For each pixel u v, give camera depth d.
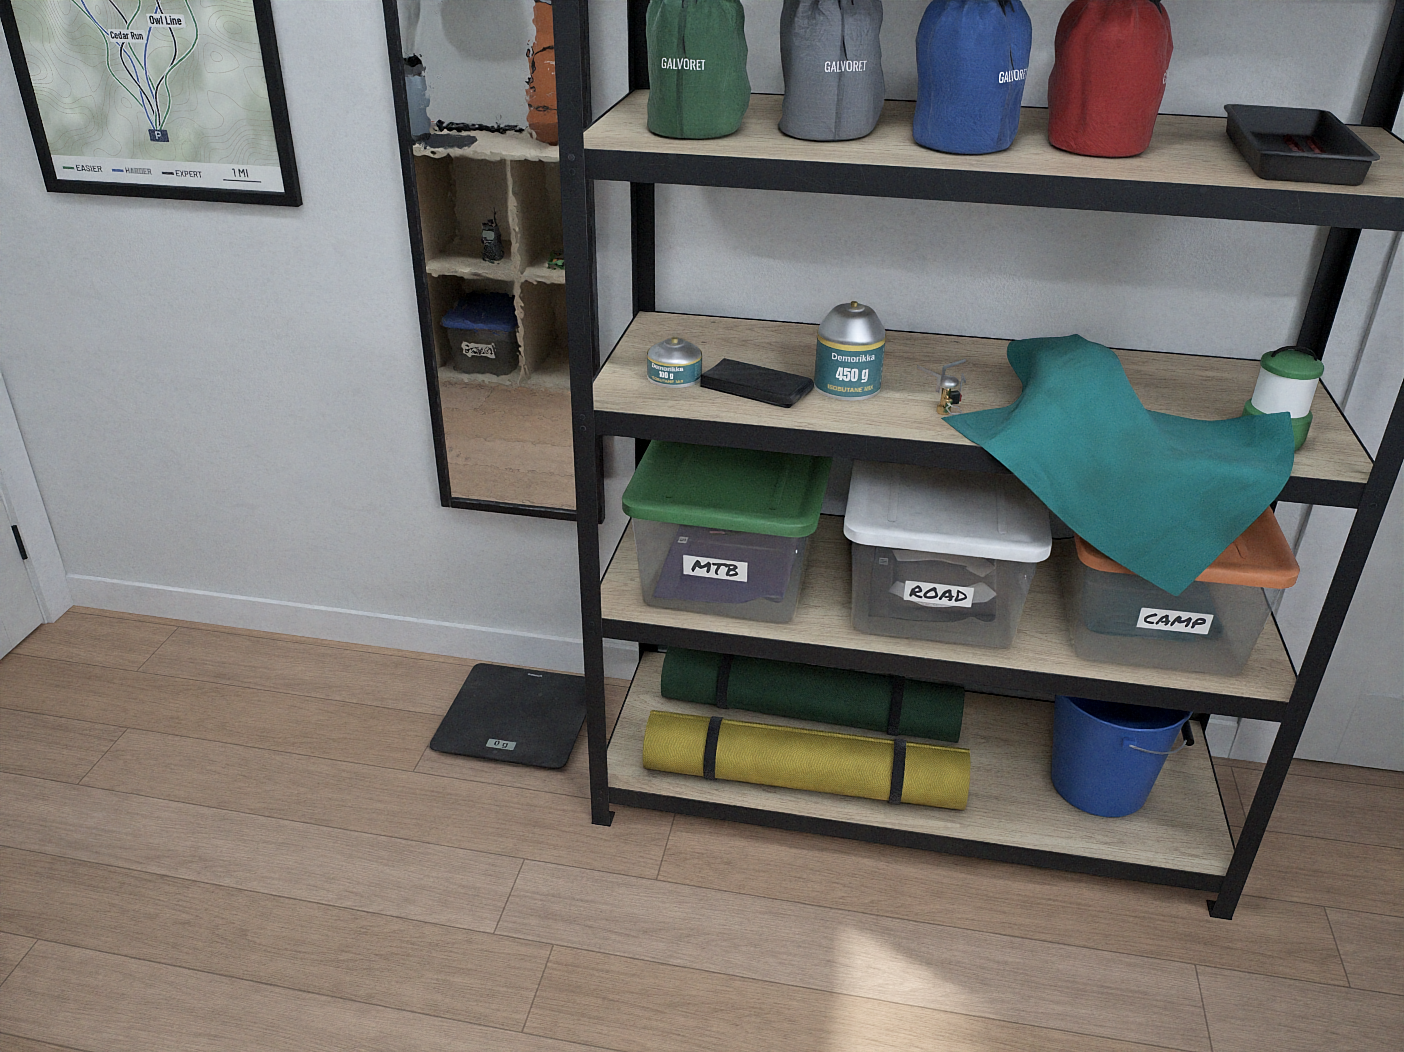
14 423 2.646
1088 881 2.175
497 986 1.973
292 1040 1.881
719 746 2.200
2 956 2.012
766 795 2.225
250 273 2.341
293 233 2.277
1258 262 1.949
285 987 1.967
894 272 2.082
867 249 2.070
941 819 2.173
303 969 1.998
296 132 2.167
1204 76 1.821
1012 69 1.547
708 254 2.133
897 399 1.864
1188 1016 1.927
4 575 2.689
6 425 2.622
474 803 2.340
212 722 2.542
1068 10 1.561
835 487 2.330
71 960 2.007
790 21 1.606
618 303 2.218
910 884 2.168
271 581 2.759
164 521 2.729
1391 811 2.330
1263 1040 1.888
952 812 2.189
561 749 2.442
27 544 2.729
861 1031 1.903
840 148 1.627
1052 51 1.847
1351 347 1.990
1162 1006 1.944
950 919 2.099
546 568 2.577
